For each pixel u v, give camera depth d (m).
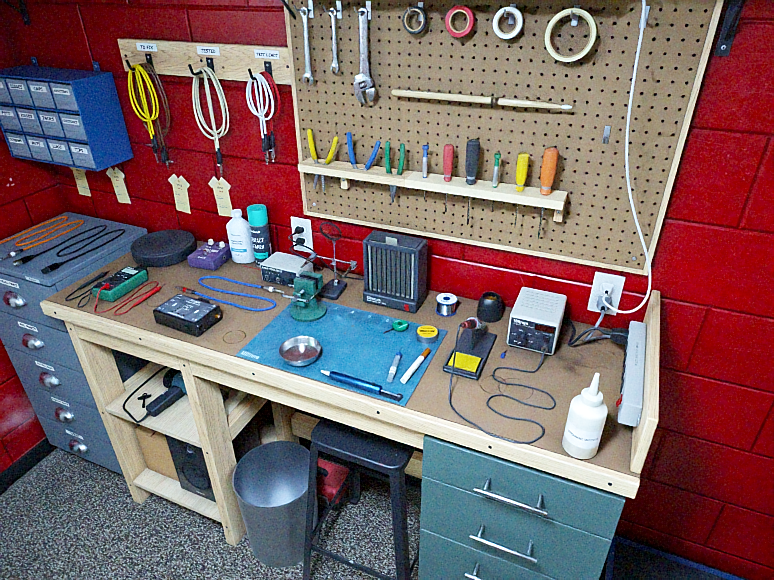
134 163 1.839
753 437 1.403
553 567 1.225
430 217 1.446
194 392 1.512
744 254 1.201
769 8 0.985
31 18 1.713
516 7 1.125
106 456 2.050
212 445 1.629
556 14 1.102
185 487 1.915
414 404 1.187
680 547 1.680
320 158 1.497
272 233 1.738
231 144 1.632
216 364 1.355
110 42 1.632
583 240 1.306
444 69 1.245
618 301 1.368
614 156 1.187
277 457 1.883
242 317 1.483
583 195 1.255
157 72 1.587
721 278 1.245
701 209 1.192
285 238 1.726
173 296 1.495
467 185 1.288
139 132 1.761
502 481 1.158
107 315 1.499
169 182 1.815
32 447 2.172
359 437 1.438
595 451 1.048
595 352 1.333
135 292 1.595
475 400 1.195
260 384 1.371
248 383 1.389
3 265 1.712
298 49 1.367
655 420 0.950
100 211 2.035
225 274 1.685
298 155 1.518
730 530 1.573
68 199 2.078
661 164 1.157
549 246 1.349
